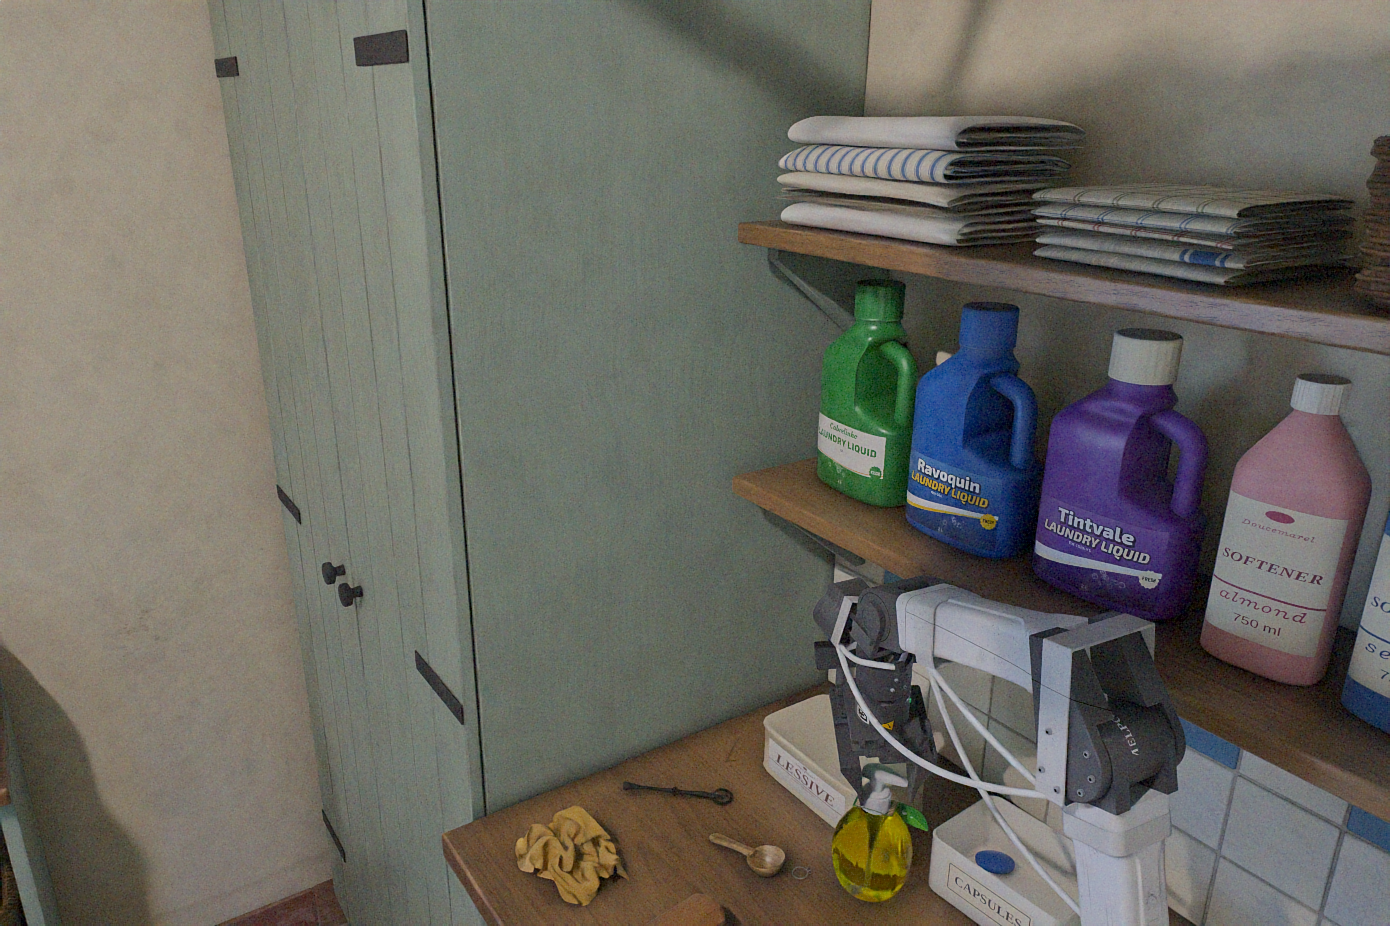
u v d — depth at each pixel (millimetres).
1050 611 953
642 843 1230
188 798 2030
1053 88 1077
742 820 1271
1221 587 855
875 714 1041
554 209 1099
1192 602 973
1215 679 842
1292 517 797
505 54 1021
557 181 1092
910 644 930
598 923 1110
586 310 1157
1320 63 866
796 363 1363
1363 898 958
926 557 1066
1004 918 1076
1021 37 1098
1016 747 1281
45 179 1610
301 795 2169
